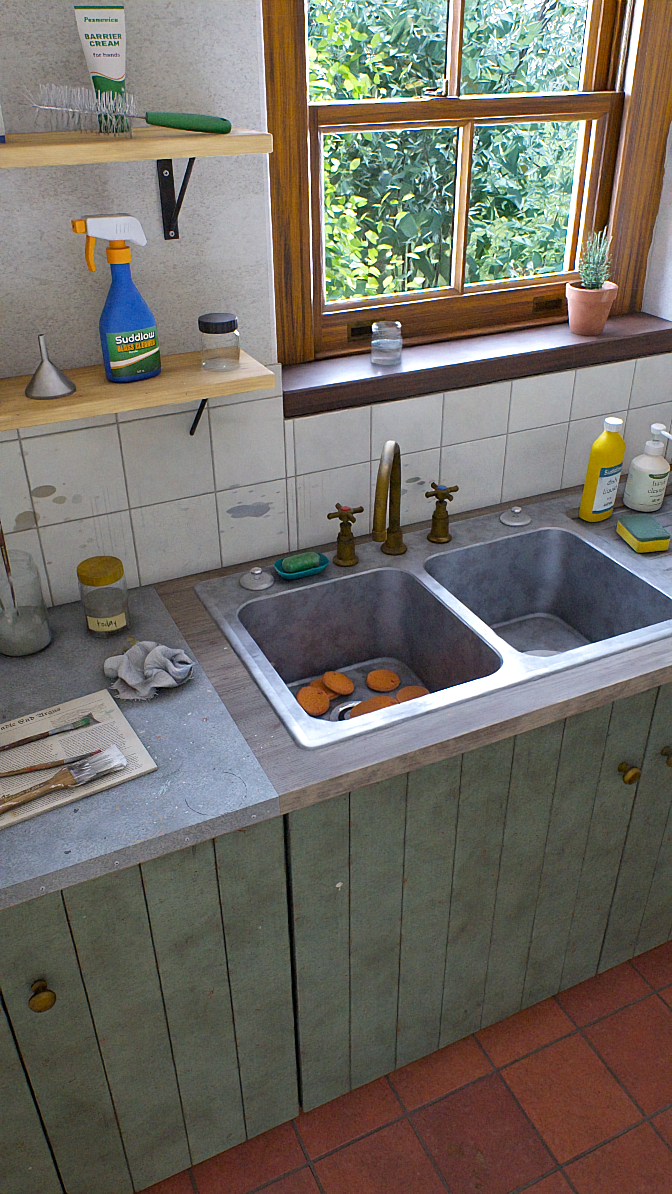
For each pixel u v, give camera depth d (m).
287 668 1.665
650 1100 1.735
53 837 1.109
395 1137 1.682
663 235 1.890
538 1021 1.877
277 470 1.624
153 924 1.223
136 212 1.329
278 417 1.575
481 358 1.709
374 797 1.294
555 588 1.843
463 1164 1.641
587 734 1.443
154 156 1.118
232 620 1.516
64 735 1.264
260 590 1.598
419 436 1.721
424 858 1.413
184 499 1.572
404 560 1.684
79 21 1.137
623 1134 1.682
